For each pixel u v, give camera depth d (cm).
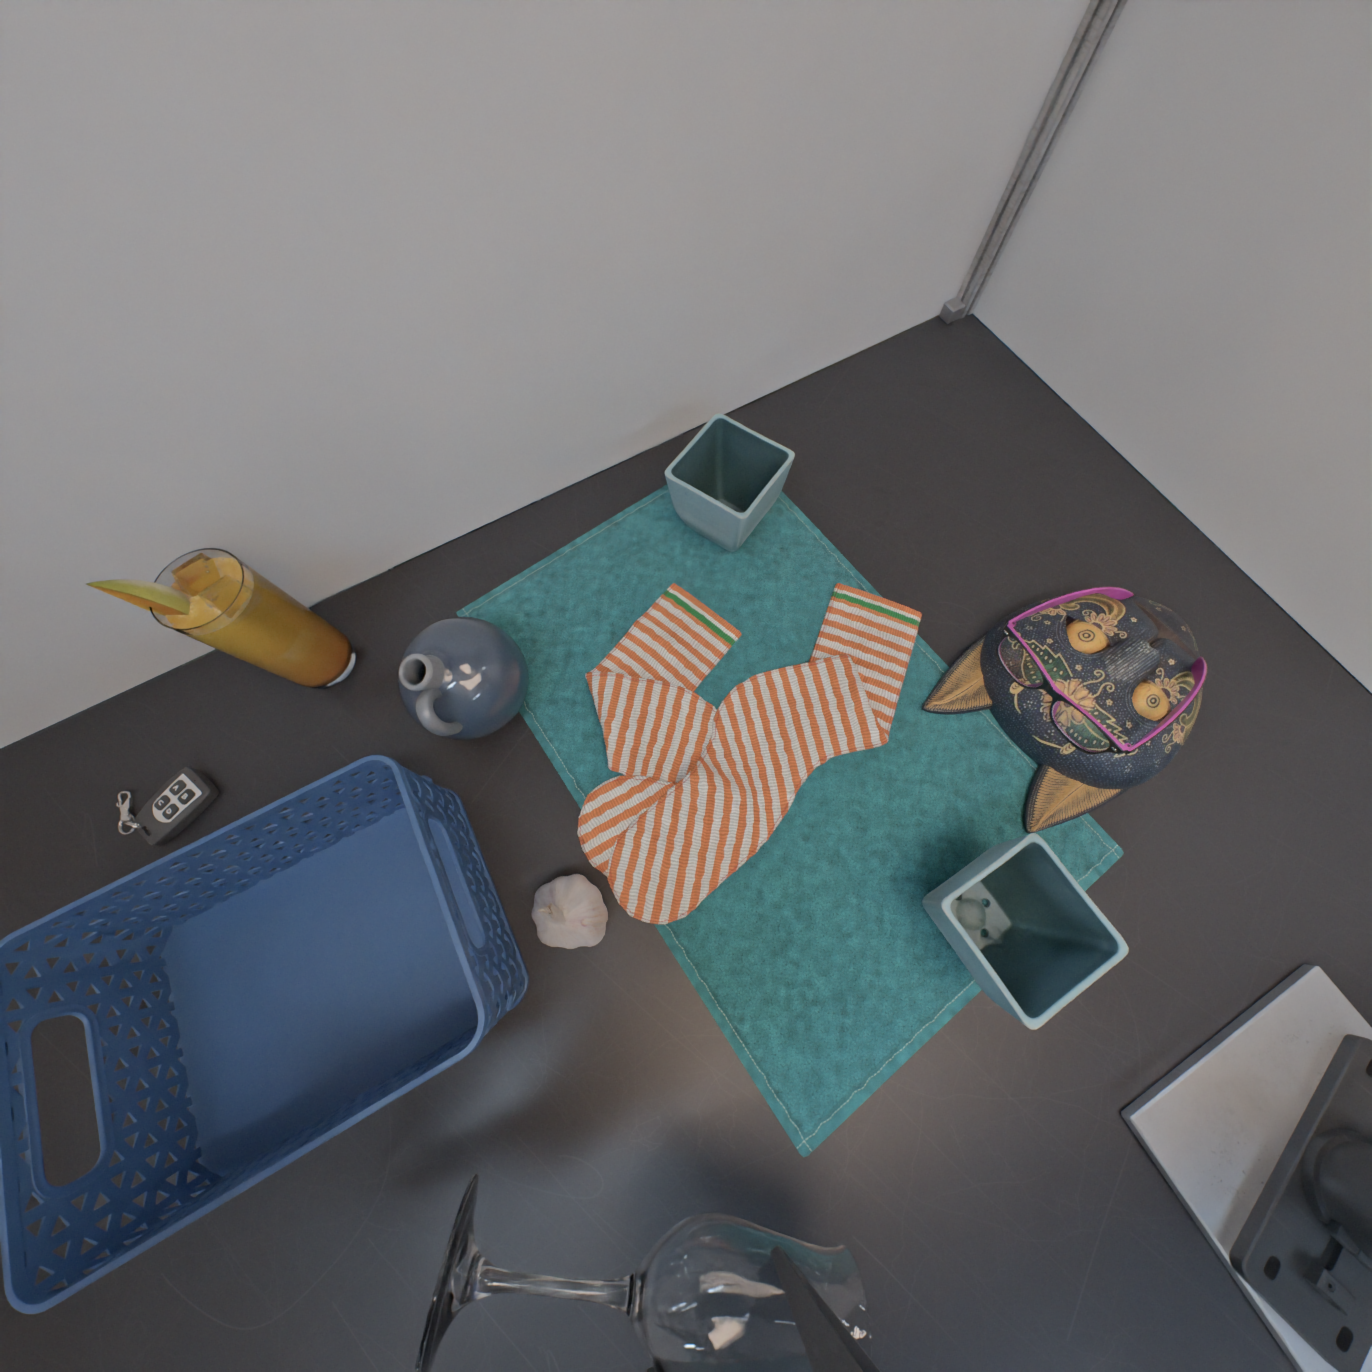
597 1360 34.8
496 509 55.5
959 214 54.2
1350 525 45.0
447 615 53.0
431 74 28.0
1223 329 46.3
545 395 47.3
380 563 53.7
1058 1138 38.4
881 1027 40.4
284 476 41.5
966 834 45.0
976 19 39.5
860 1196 37.4
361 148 29.0
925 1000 41.0
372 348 37.3
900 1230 36.8
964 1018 40.9
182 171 26.5
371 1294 36.1
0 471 32.5
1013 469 58.0
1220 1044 39.2
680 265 43.6
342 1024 40.8
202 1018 41.1
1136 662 42.7
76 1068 40.6
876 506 56.6
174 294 30.0
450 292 36.8
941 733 47.9
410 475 47.1
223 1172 37.9
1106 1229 36.7
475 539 56.0
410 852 45.0
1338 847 44.7
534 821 46.3
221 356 33.4
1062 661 44.1
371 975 41.9
